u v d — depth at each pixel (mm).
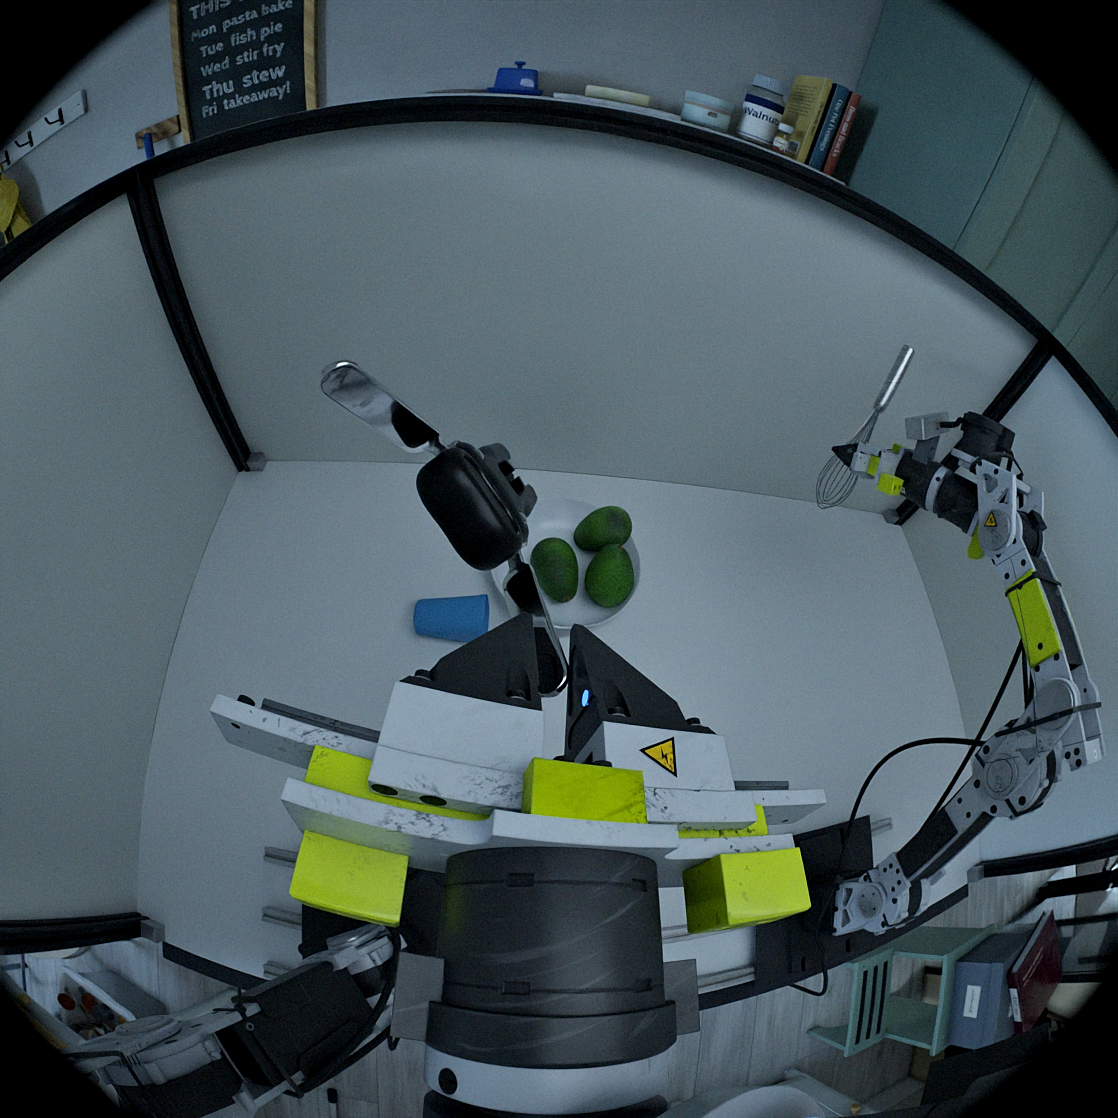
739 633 708
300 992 191
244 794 484
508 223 443
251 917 397
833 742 623
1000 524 299
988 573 638
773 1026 835
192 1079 72
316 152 329
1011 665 313
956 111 282
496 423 732
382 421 172
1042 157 197
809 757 608
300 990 193
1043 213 280
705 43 505
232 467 729
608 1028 56
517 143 354
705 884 99
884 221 357
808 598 761
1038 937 407
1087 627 389
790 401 668
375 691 593
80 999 385
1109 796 266
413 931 399
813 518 868
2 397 201
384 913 89
